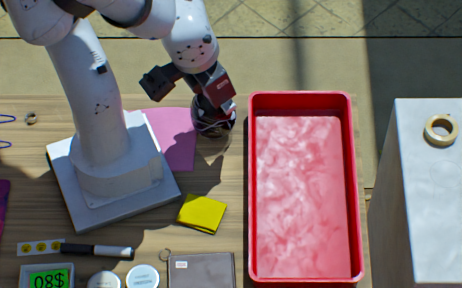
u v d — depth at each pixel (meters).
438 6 2.710
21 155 1.610
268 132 1.626
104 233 1.521
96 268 1.486
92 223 1.512
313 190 1.559
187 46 1.316
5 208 1.547
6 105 1.671
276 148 1.607
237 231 1.520
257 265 1.482
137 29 1.242
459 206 1.558
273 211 1.537
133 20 1.222
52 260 1.495
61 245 1.490
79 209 1.527
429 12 2.697
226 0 2.735
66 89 1.348
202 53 1.342
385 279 1.797
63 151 1.591
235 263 1.488
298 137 1.619
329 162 1.589
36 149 1.616
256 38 2.663
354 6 2.715
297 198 1.550
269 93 1.616
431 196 1.569
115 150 1.455
